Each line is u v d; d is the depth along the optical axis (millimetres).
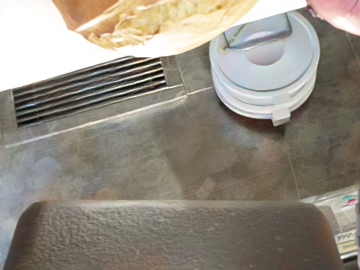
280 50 1510
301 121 1594
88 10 294
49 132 1634
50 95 1783
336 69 1641
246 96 1474
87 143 1628
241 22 458
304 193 1522
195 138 1604
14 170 1618
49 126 1640
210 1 289
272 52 1510
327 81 1630
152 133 1621
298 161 1554
